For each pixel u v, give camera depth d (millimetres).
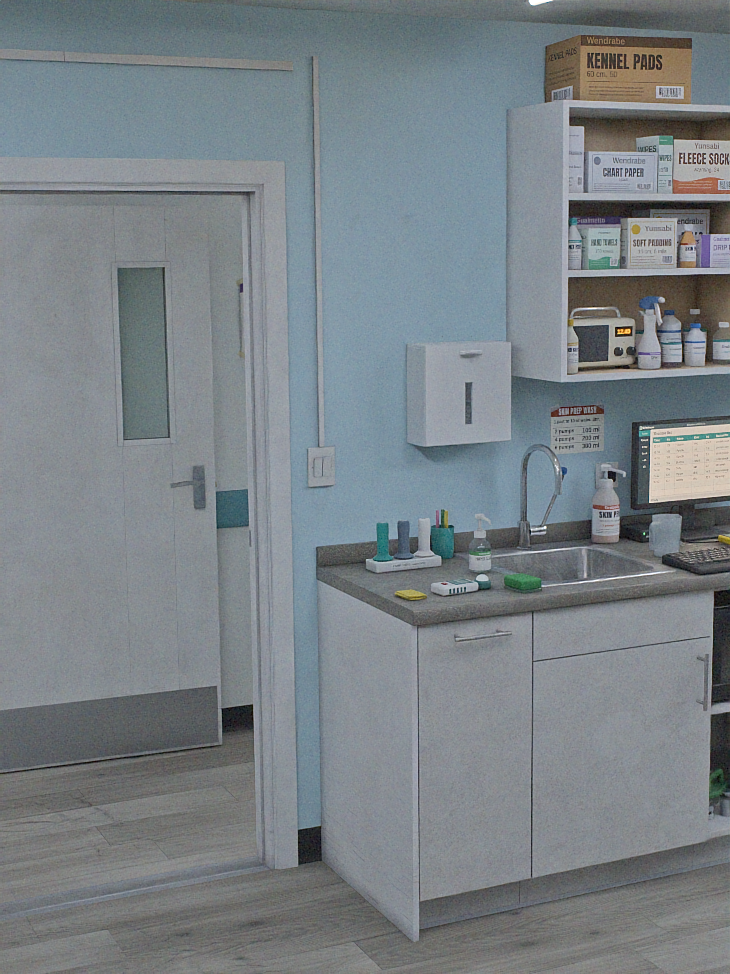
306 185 4357
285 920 4253
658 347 4605
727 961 3978
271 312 4350
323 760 4598
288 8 4264
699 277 4945
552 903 4343
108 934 4179
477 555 4386
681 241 4590
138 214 5363
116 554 5507
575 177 4393
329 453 4491
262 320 4359
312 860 4658
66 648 5490
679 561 4437
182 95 4171
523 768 4182
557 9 4348
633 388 4923
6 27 3952
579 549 4759
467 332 4640
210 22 4176
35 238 5249
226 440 5765
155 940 4139
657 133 4821
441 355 4473
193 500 5581
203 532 5612
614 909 4299
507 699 4130
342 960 4009
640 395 4938
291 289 4381
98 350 5381
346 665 4383
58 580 5445
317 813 4648
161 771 5489
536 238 4493
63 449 5386
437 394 4485
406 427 4597
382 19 4386
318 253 4386
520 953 4037
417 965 3976
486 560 4392
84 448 5412
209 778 5410
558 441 4828
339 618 4404
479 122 4561
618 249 4516
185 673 5664
